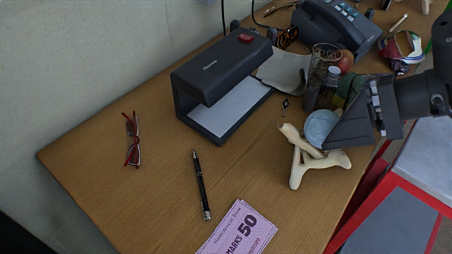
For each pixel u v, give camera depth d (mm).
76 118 528
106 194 440
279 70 662
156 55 622
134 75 597
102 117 550
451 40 260
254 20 780
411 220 1040
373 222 1031
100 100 555
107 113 558
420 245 979
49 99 466
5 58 385
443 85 312
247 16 854
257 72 659
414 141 481
